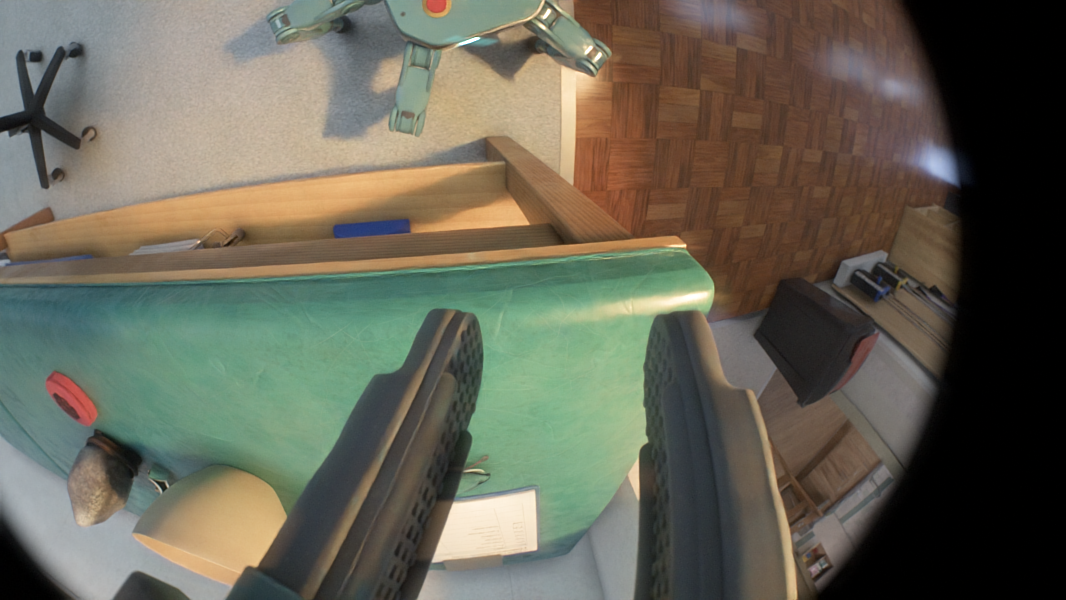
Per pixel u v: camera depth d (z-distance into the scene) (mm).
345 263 275
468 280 239
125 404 259
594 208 373
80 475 233
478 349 90
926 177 861
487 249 341
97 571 334
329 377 227
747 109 807
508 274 242
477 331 89
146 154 831
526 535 380
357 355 218
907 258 946
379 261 274
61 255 685
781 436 1898
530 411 248
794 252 1043
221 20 694
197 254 378
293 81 781
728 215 963
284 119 821
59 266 376
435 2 489
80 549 362
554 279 232
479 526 350
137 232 663
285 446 268
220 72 754
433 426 56
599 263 245
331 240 387
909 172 858
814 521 2106
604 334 217
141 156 832
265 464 287
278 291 240
